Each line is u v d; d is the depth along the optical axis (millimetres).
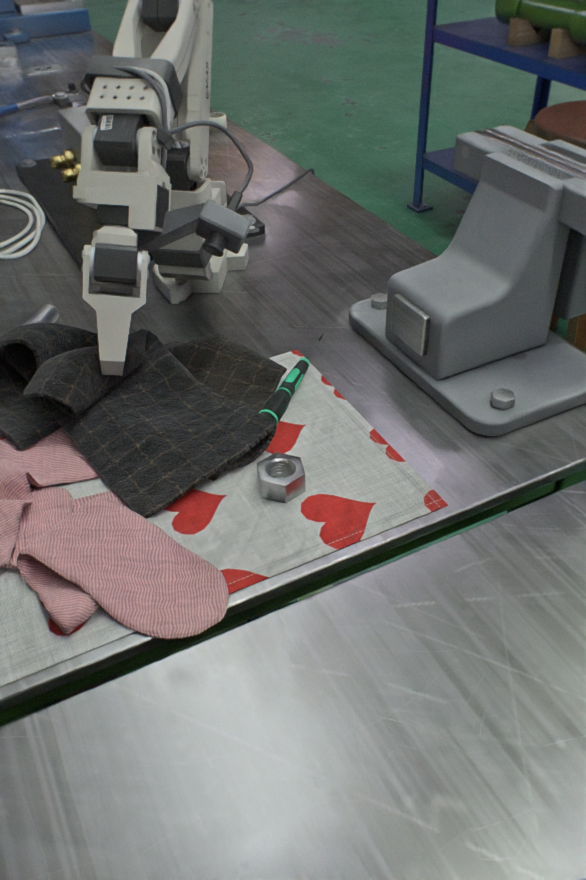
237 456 522
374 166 3300
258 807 353
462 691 397
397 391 605
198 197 645
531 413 558
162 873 332
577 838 339
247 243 822
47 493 516
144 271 534
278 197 920
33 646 425
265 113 3934
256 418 542
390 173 3231
